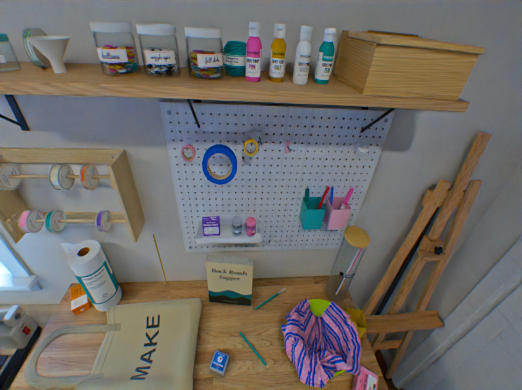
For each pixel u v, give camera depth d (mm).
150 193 819
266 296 1061
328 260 1108
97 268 851
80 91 438
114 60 469
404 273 1226
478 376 1073
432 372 1333
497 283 952
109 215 792
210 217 821
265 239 962
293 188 830
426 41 438
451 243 978
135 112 664
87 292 884
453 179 896
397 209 960
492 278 973
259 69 510
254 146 728
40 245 913
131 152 729
